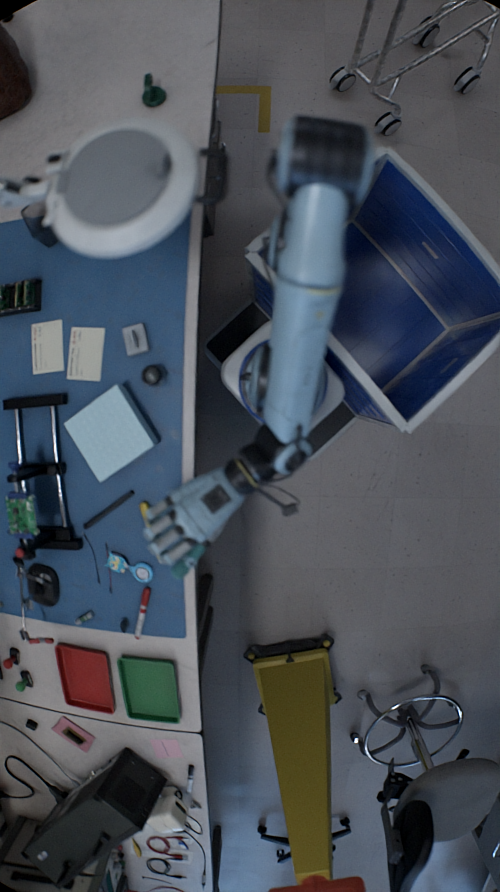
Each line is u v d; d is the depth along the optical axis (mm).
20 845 921
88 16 684
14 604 881
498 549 1723
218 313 1580
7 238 762
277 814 1965
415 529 1704
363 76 1180
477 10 1354
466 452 1660
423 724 1675
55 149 735
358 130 382
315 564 1722
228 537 1703
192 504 663
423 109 1439
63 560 863
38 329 793
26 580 871
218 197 448
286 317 515
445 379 1001
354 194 424
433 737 1882
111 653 899
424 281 1284
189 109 727
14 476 707
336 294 495
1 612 885
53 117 721
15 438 825
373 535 1706
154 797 845
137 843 1018
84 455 782
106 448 781
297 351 544
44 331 794
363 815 1979
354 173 399
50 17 682
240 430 1643
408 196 960
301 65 1410
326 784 1018
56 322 791
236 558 1716
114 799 766
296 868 773
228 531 1699
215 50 703
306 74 1418
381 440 1651
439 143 1466
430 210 935
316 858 789
